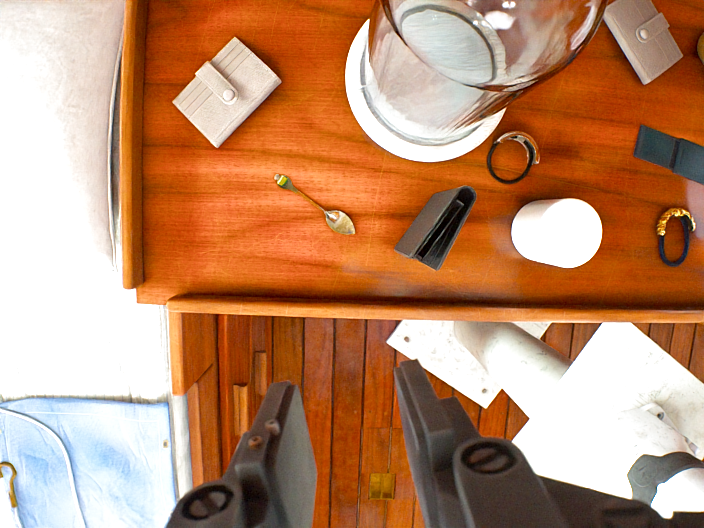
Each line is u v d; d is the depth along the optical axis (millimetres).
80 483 643
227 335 792
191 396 670
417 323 1338
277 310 419
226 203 436
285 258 444
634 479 483
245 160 431
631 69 424
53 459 636
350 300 442
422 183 437
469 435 79
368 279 448
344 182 436
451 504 63
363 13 415
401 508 1433
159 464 633
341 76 422
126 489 646
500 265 448
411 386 90
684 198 442
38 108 465
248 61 404
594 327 1362
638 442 519
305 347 1355
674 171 436
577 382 575
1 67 452
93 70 493
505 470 61
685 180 439
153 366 629
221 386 797
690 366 1387
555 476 592
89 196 510
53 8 471
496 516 50
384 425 1392
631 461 505
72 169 494
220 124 409
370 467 1410
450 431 69
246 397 839
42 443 632
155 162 430
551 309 426
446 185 437
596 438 572
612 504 51
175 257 442
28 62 458
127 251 411
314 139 430
